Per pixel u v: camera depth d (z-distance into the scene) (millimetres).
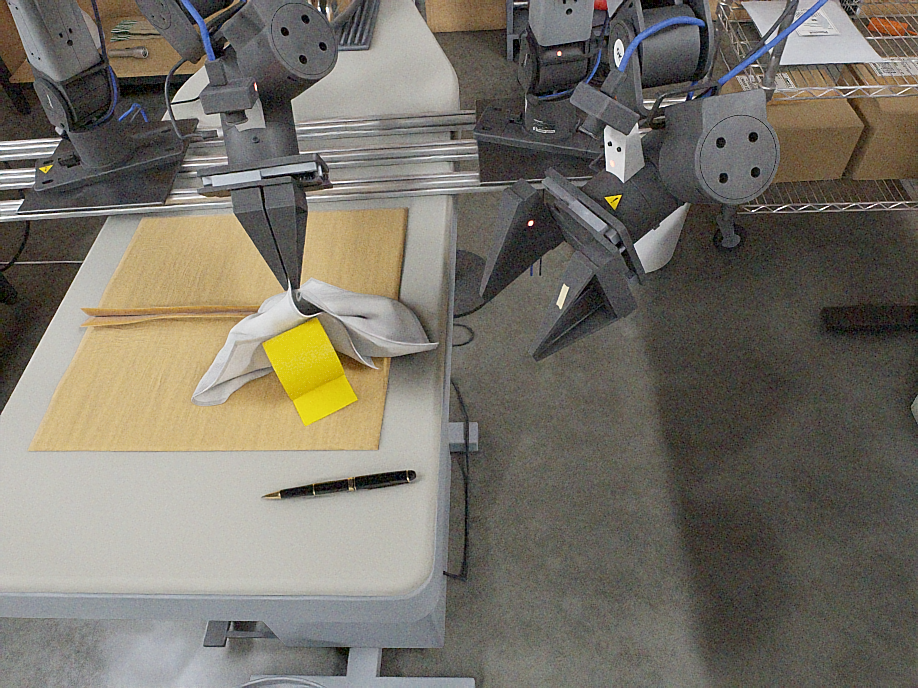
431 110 975
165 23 541
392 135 940
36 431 652
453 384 1791
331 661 1371
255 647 1397
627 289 500
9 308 2079
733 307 1913
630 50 456
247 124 553
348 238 805
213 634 1354
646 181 505
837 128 1818
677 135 467
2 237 2303
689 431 1665
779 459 1602
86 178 858
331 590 546
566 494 1577
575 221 507
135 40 2840
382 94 1011
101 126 830
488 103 930
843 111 1857
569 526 1527
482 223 2204
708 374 1771
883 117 1784
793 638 1348
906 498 1521
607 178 515
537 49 746
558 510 1553
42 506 601
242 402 660
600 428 1685
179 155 883
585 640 1369
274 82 521
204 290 762
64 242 2266
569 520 1536
